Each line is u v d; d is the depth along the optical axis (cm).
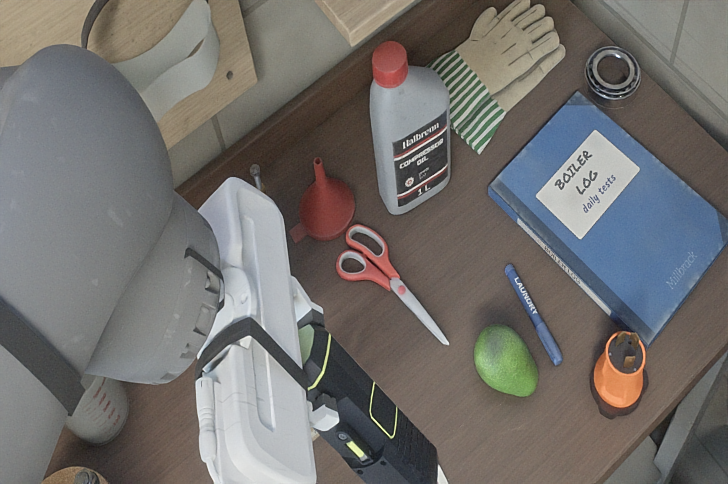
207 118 108.7
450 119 119.0
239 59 106.5
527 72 123.7
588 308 104.2
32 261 32.7
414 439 65.9
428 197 114.9
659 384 98.1
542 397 99.3
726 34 108.5
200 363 53.3
